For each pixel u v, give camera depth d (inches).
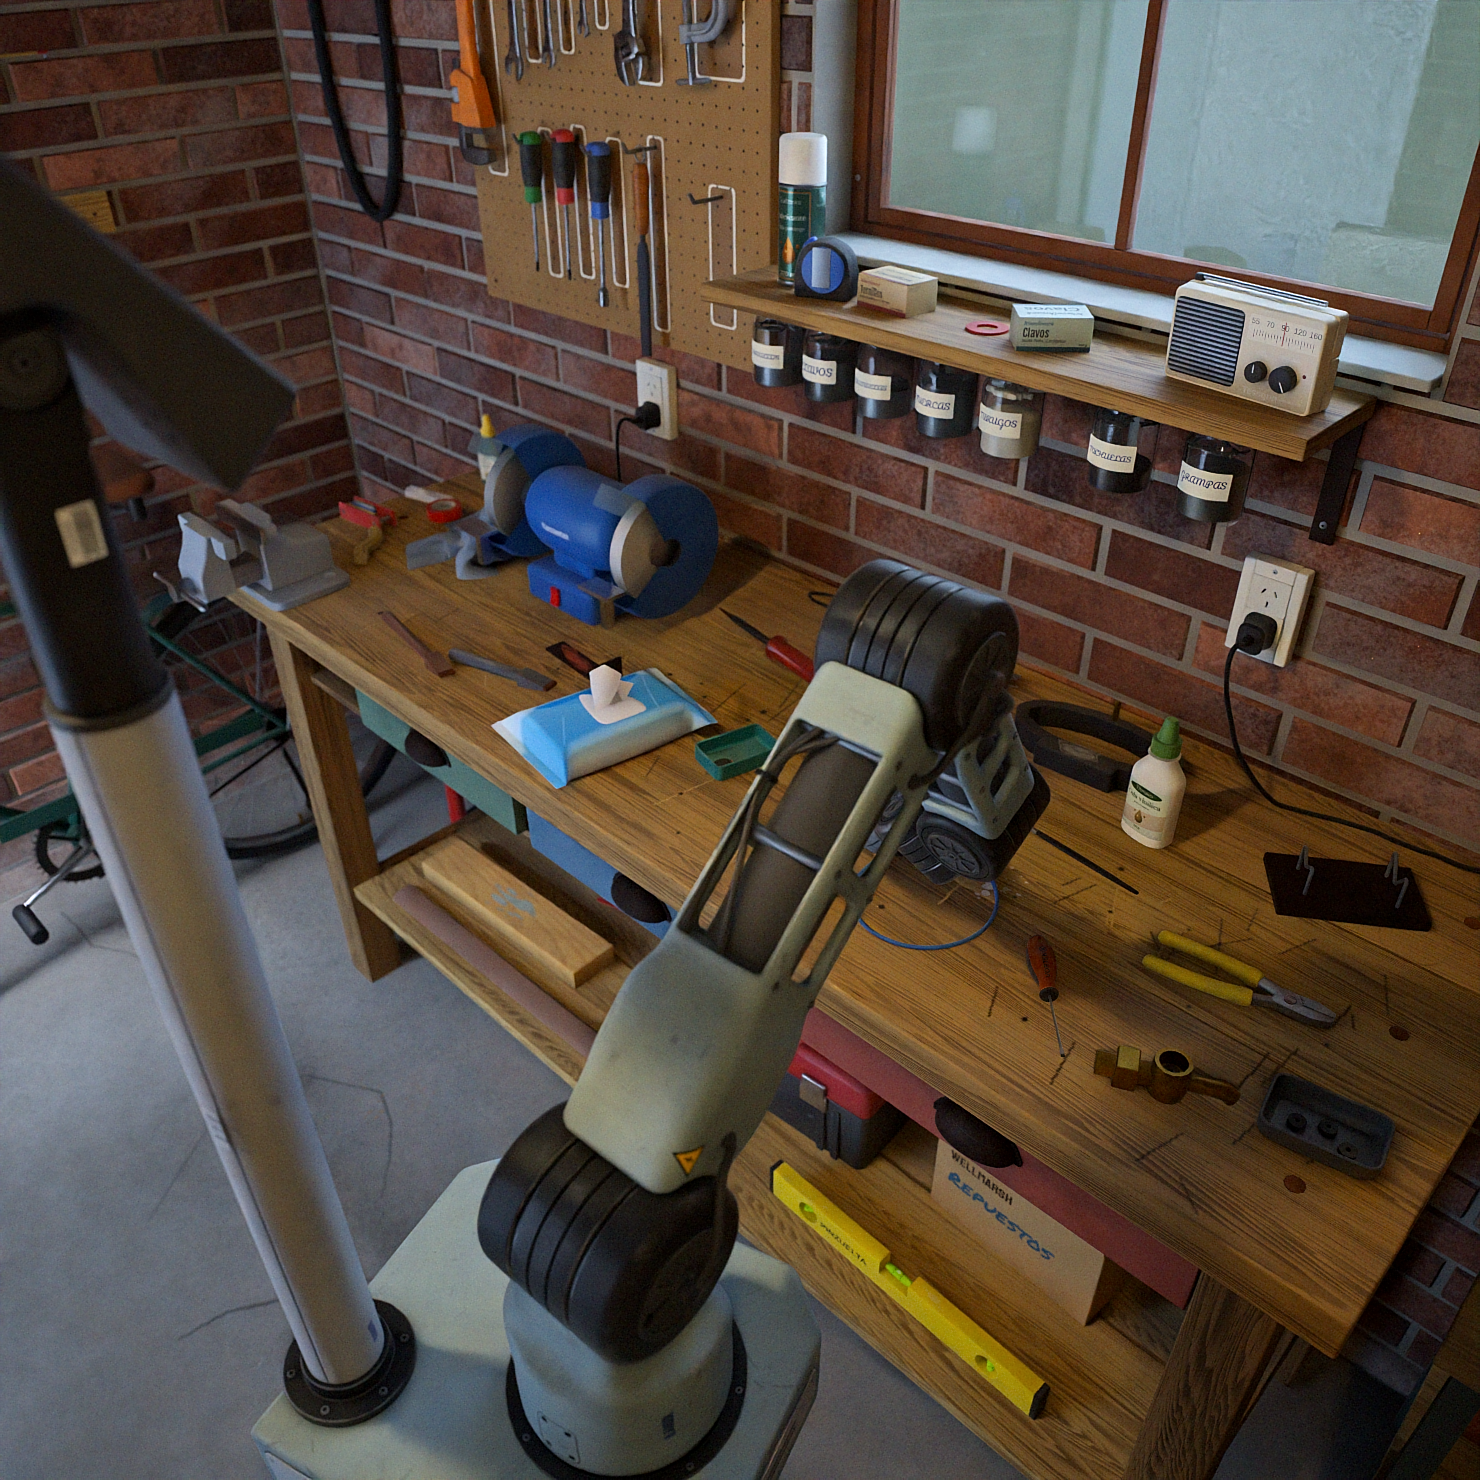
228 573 68.22
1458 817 50.88
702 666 64.34
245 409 18.37
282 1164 26.25
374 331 97.09
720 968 27.25
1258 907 48.65
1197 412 44.81
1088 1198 43.41
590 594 62.95
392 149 83.69
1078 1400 57.13
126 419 19.20
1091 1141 39.50
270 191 93.62
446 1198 36.64
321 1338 29.86
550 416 85.02
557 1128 27.94
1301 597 51.07
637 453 80.32
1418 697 50.29
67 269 15.70
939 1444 64.61
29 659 94.51
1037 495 59.66
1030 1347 59.36
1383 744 52.22
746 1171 68.01
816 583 72.06
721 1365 29.93
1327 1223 36.83
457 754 60.29
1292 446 42.82
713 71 61.45
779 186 57.40
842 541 70.05
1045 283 55.30
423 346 92.91
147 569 87.74
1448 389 44.43
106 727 19.61
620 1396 27.73
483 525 69.62
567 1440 29.19
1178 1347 42.87
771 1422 31.06
